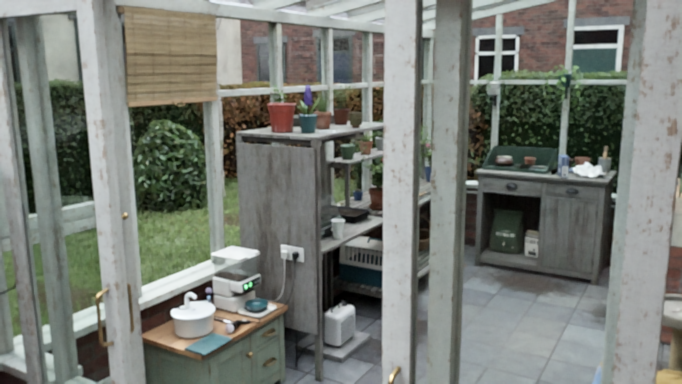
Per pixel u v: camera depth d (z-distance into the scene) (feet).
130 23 9.055
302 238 10.791
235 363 10.051
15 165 6.558
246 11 11.473
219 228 11.454
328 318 12.292
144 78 9.436
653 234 3.367
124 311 6.076
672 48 3.162
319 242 10.736
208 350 9.257
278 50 12.507
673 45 3.157
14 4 6.010
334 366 11.869
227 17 11.168
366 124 12.584
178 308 10.126
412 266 4.216
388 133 4.110
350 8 13.733
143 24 9.266
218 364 9.634
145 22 9.295
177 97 10.259
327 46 14.209
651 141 3.290
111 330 6.132
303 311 11.078
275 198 10.948
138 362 6.641
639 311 3.478
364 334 12.999
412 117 3.997
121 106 6.114
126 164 6.238
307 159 10.426
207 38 10.488
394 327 4.363
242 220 11.457
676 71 3.171
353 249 14.519
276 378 11.098
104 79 5.606
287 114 10.949
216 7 10.761
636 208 3.389
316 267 10.793
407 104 3.999
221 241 11.540
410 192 4.103
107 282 6.025
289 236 10.938
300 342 12.643
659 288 3.401
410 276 4.221
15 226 6.710
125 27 8.984
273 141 10.952
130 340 6.180
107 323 6.146
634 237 3.421
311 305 10.955
